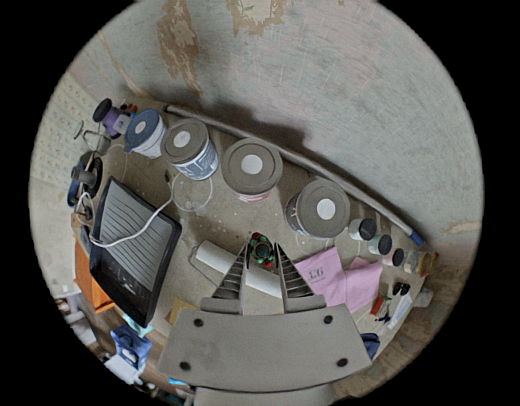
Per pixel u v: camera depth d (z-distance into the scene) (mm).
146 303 318
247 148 274
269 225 372
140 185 383
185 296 335
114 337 595
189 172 322
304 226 253
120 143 408
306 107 277
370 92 160
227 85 308
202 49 209
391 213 359
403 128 168
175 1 70
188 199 379
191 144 275
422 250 355
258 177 265
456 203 143
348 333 54
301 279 122
